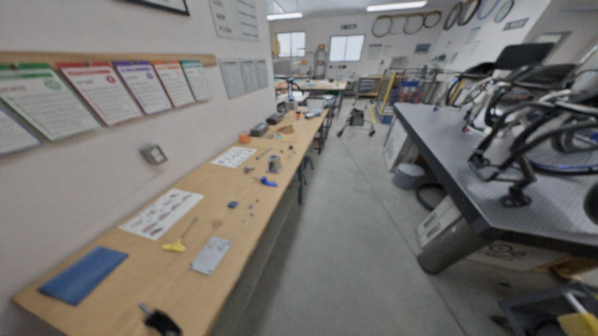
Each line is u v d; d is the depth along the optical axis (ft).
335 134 11.555
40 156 1.699
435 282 3.920
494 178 2.601
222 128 4.185
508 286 3.823
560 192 2.862
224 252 1.993
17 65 1.398
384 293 3.757
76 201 1.999
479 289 3.788
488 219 2.421
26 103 1.527
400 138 6.953
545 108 2.511
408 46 17.748
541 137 2.043
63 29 1.691
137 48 2.285
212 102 3.723
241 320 3.412
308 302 3.643
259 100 5.671
